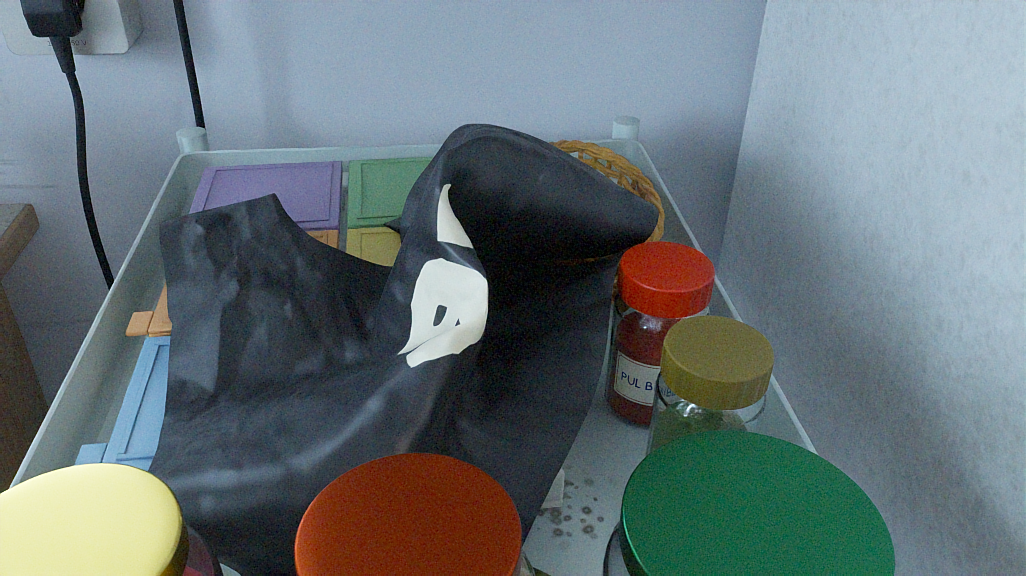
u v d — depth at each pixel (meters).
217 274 0.438
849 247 0.542
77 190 0.717
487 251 0.425
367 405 0.314
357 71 0.688
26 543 0.231
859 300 0.532
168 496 0.246
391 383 0.319
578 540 0.382
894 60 0.481
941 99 0.440
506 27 0.681
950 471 0.447
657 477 0.273
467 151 0.388
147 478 0.251
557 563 0.371
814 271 0.592
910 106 0.467
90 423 0.434
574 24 0.686
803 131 0.599
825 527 0.258
